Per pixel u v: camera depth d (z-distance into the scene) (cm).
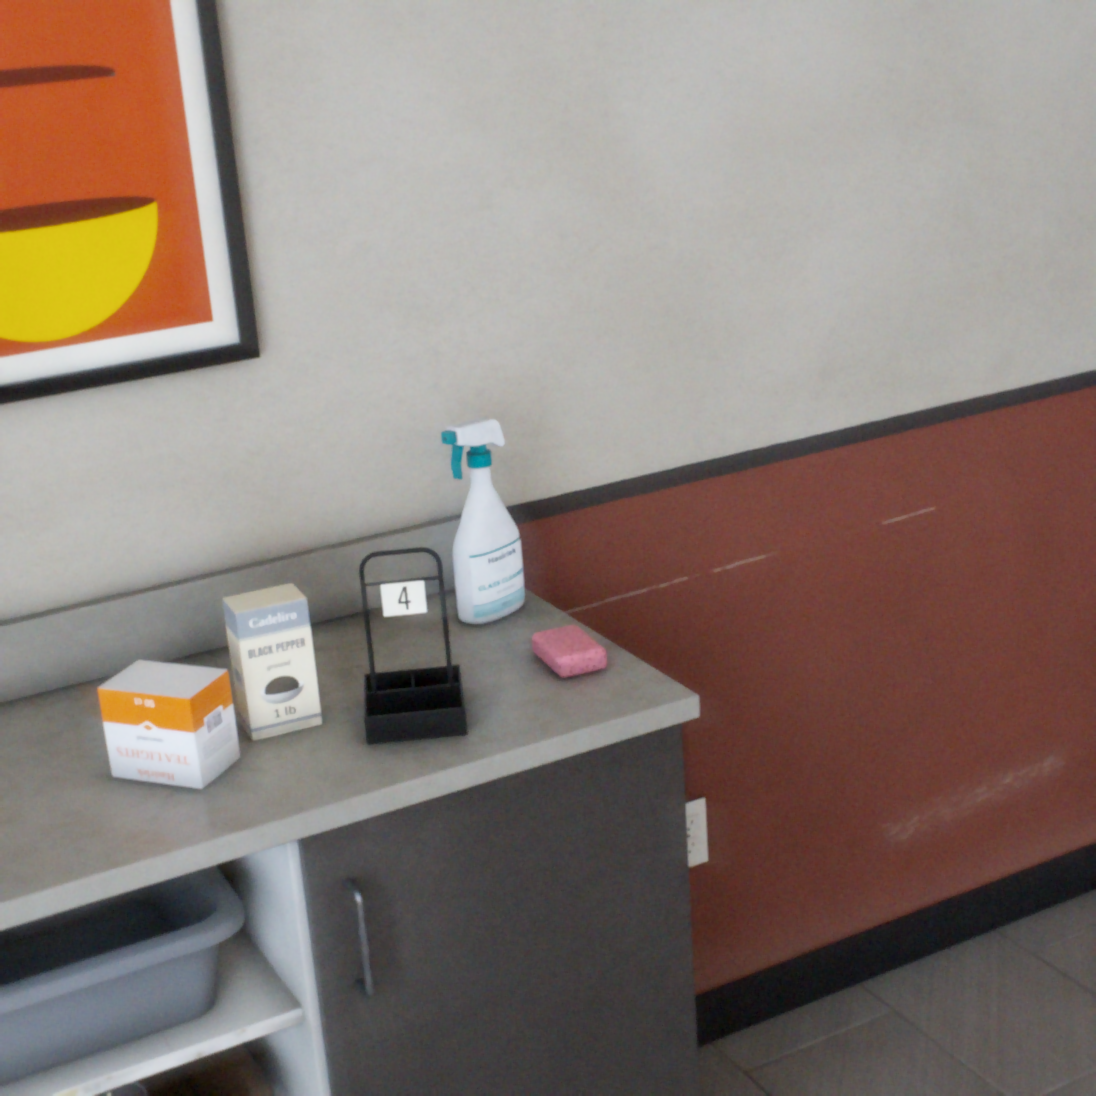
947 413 287.7
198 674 199.9
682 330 259.5
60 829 191.1
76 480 223.0
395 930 202.8
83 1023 196.6
